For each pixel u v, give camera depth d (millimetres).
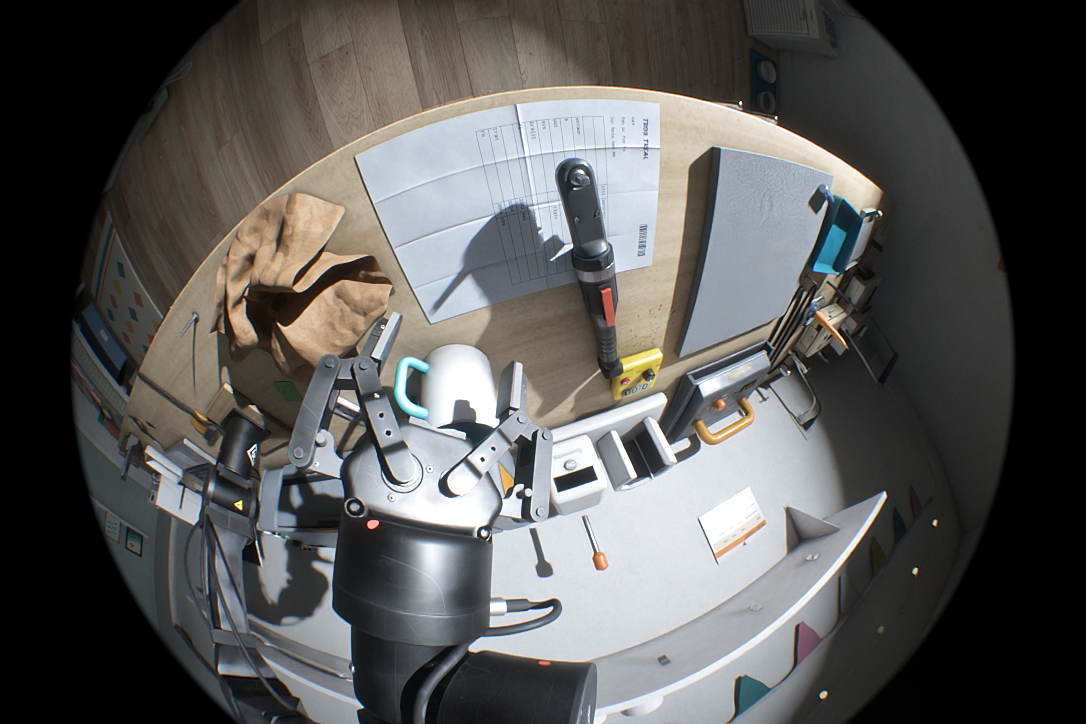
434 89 537
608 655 337
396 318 144
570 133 150
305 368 187
